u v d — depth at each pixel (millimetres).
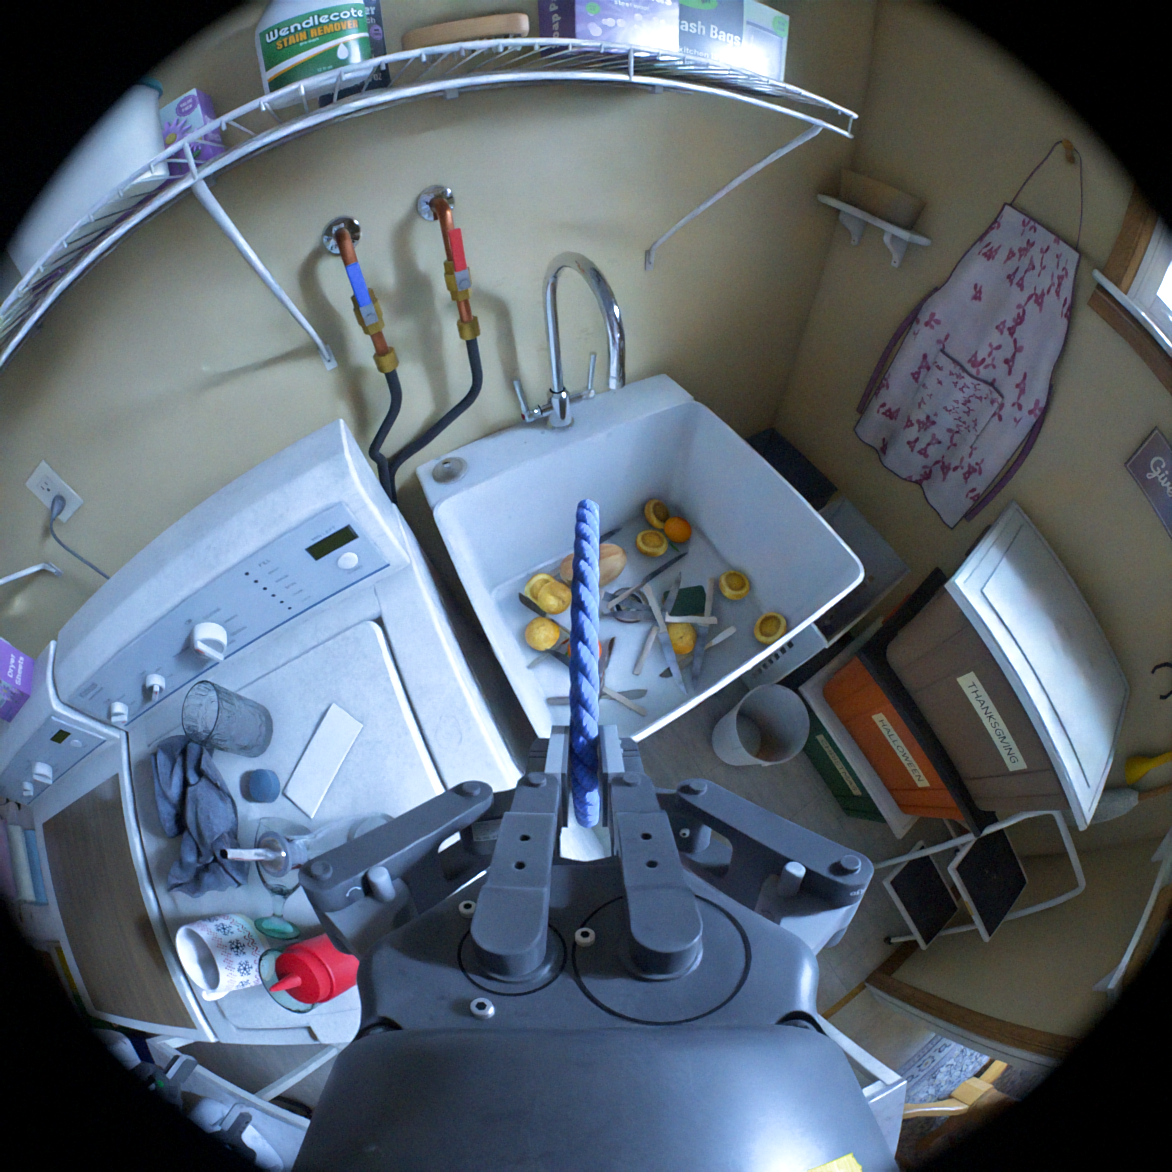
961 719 582
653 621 901
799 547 726
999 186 265
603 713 805
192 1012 173
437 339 553
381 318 440
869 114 366
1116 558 388
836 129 218
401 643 496
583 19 115
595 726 143
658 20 125
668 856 73
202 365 353
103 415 275
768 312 840
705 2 118
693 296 715
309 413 522
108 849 279
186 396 364
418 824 86
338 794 388
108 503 356
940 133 279
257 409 459
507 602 929
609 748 133
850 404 954
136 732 401
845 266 720
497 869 69
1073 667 410
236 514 376
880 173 468
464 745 435
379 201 336
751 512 811
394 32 137
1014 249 318
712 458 847
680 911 55
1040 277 304
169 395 343
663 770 1238
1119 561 381
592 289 413
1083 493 436
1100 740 332
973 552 539
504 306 565
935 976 572
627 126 370
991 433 586
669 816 101
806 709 1009
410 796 394
